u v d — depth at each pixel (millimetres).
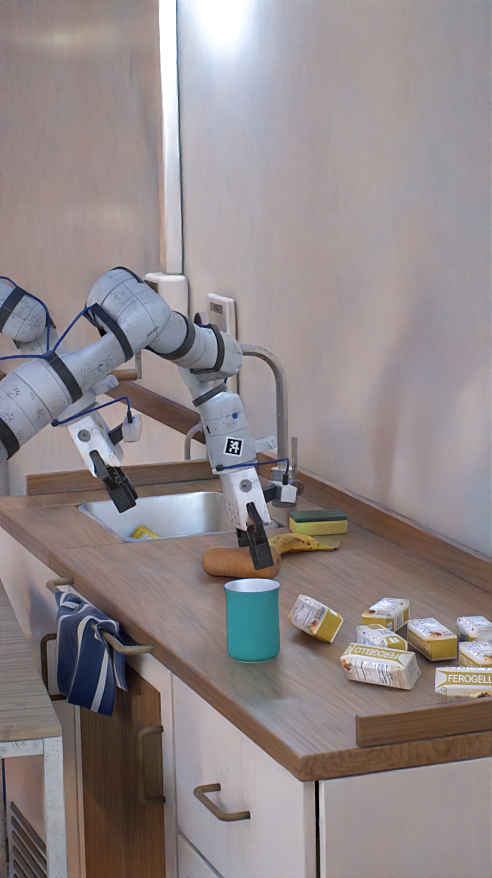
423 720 2679
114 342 3116
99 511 4139
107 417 5490
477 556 3425
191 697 3065
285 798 2722
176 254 4777
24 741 2943
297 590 3436
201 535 3846
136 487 4275
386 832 2687
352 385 3917
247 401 4466
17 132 6142
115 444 3484
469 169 3386
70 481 4241
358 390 3891
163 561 3651
